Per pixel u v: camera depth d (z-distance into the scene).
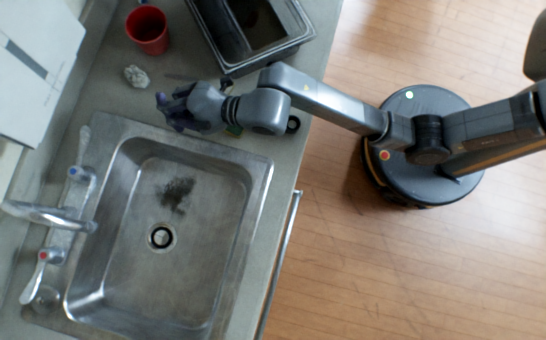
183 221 1.066
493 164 1.328
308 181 1.854
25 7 0.569
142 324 0.946
